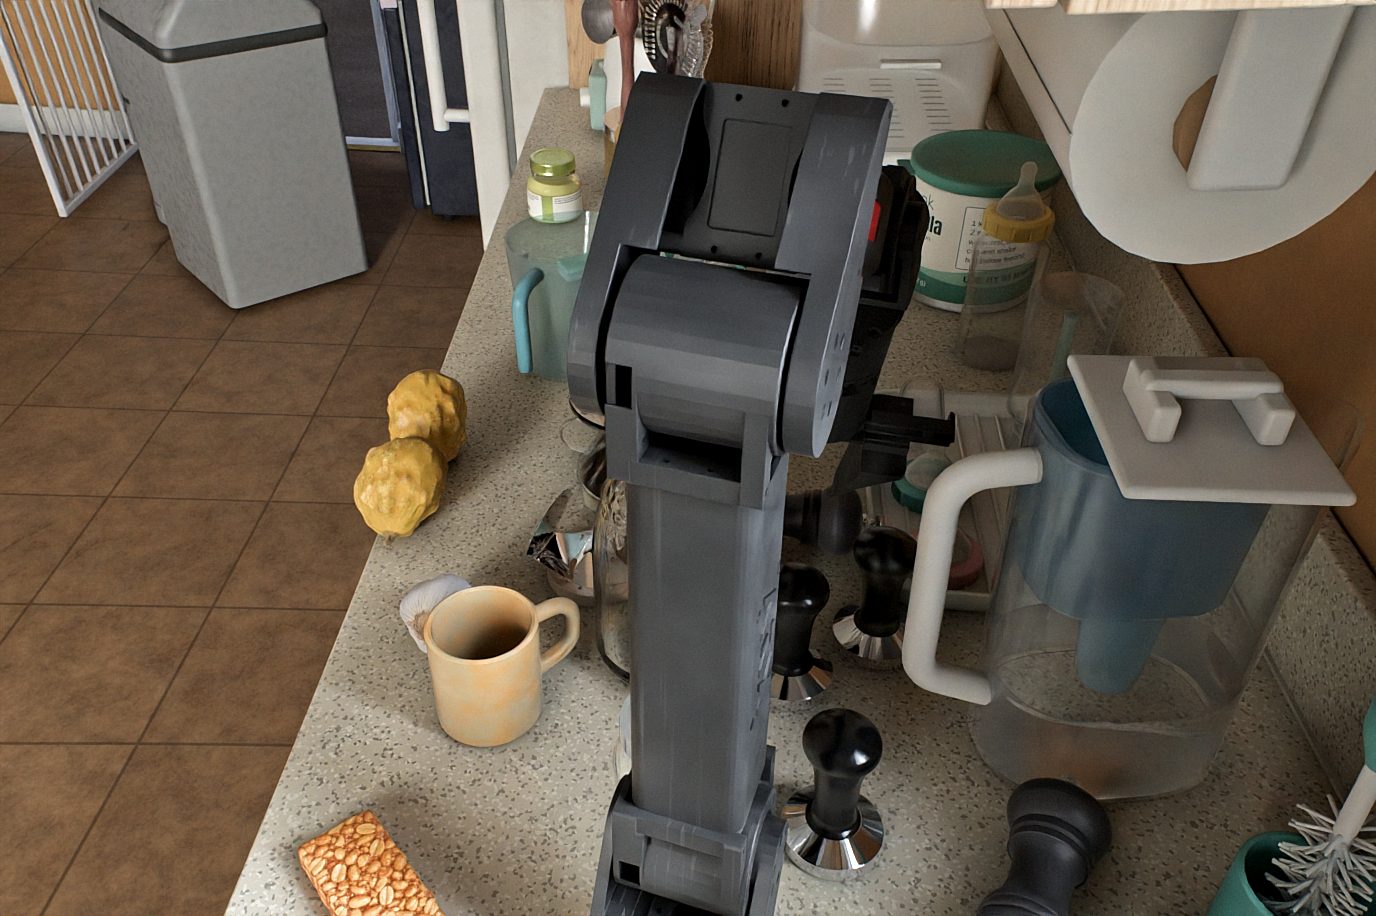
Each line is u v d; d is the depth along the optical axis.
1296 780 0.735
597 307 0.392
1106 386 0.620
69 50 3.379
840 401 0.711
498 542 0.899
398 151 3.845
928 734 0.755
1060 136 0.474
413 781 0.724
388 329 2.965
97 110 3.816
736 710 0.475
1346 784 0.724
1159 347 1.017
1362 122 0.452
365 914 0.639
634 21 1.257
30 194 3.526
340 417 2.656
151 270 3.185
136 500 2.417
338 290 3.120
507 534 0.907
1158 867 0.684
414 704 0.772
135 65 2.808
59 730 1.955
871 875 0.675
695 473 0.405
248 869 0.679
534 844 0.689
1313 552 0.761
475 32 1.666
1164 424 0.572
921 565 0.644
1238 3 0.310
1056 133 0.480
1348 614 0.722
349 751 0.742
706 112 0.411
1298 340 0.832
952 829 0.700
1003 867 0.681
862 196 0.380
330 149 2.959
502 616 0.759
